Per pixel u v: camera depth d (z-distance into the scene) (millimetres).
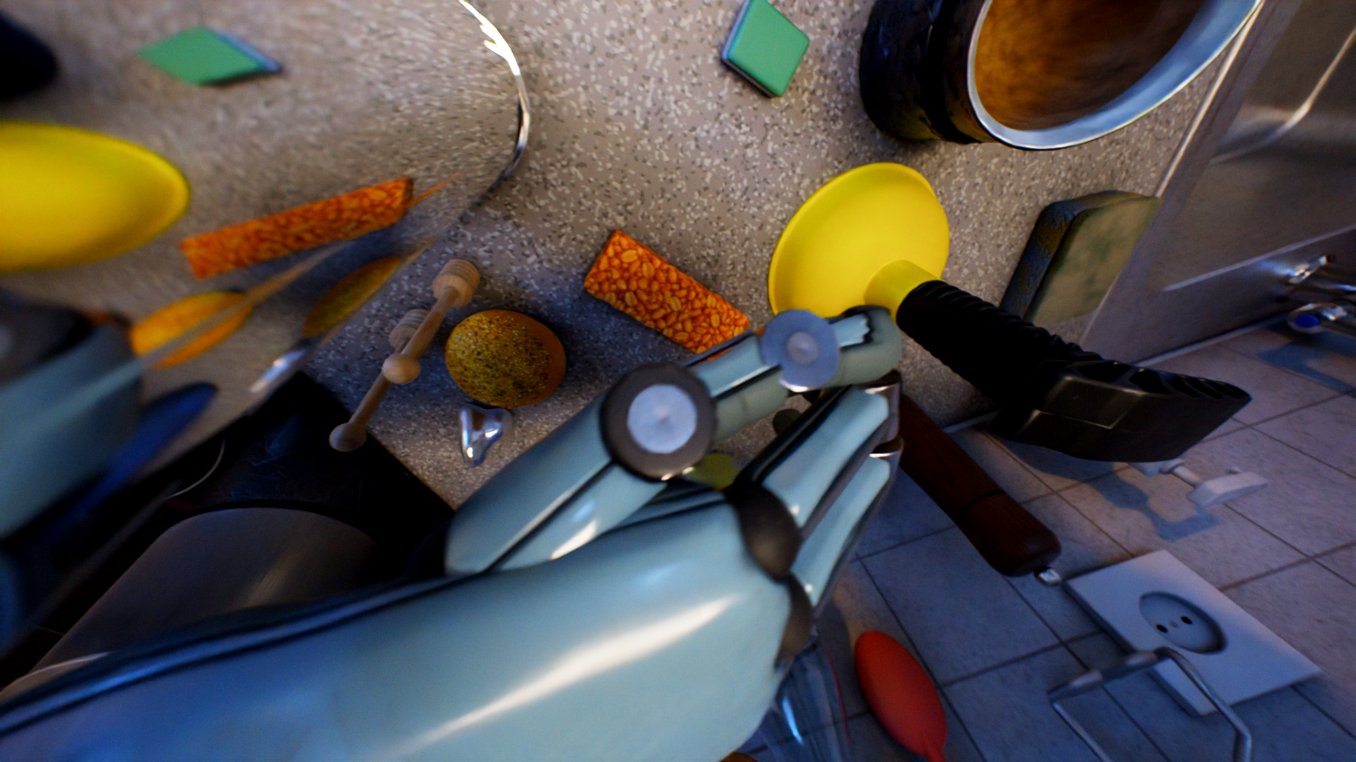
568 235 233
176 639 55
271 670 51
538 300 253
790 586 78
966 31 148
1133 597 287
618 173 219
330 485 301
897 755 263
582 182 218
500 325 234
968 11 148
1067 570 317
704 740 71
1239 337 440
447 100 75
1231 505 323
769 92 205
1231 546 303
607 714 57
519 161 198
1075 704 261
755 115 216
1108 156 277
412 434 295
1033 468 385
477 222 219
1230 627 263
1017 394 151
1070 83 181
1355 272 371
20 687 209
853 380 89
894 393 99
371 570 331
